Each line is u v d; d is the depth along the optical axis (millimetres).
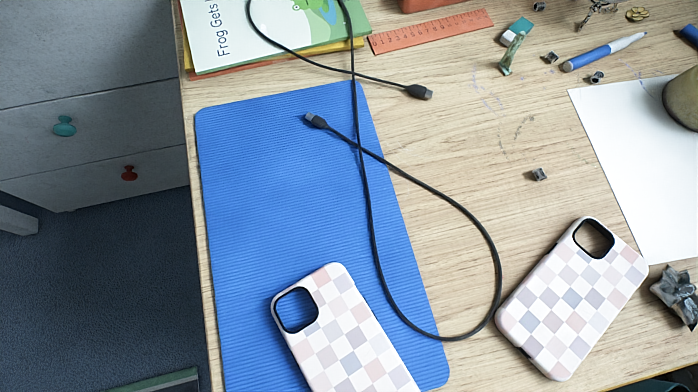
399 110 422
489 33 465
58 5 478
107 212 1052
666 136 417
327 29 439
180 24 460
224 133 403
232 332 332
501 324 332
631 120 423
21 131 675
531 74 444
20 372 904
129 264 1002
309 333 322
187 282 988
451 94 432
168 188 1021
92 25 516
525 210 382
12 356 916
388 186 385
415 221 376
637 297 353
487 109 425
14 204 1055
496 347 335
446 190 388
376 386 308
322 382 309
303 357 315
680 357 335
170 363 918
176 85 663
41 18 489
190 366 916
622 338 340
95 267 997
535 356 322
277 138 402
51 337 933
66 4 480
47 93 608
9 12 471
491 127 417
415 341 332
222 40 430
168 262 1006
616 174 398
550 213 382
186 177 988
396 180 391
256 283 347
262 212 372
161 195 1074
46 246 1014
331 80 435
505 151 406
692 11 486
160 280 988
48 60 550
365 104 420
